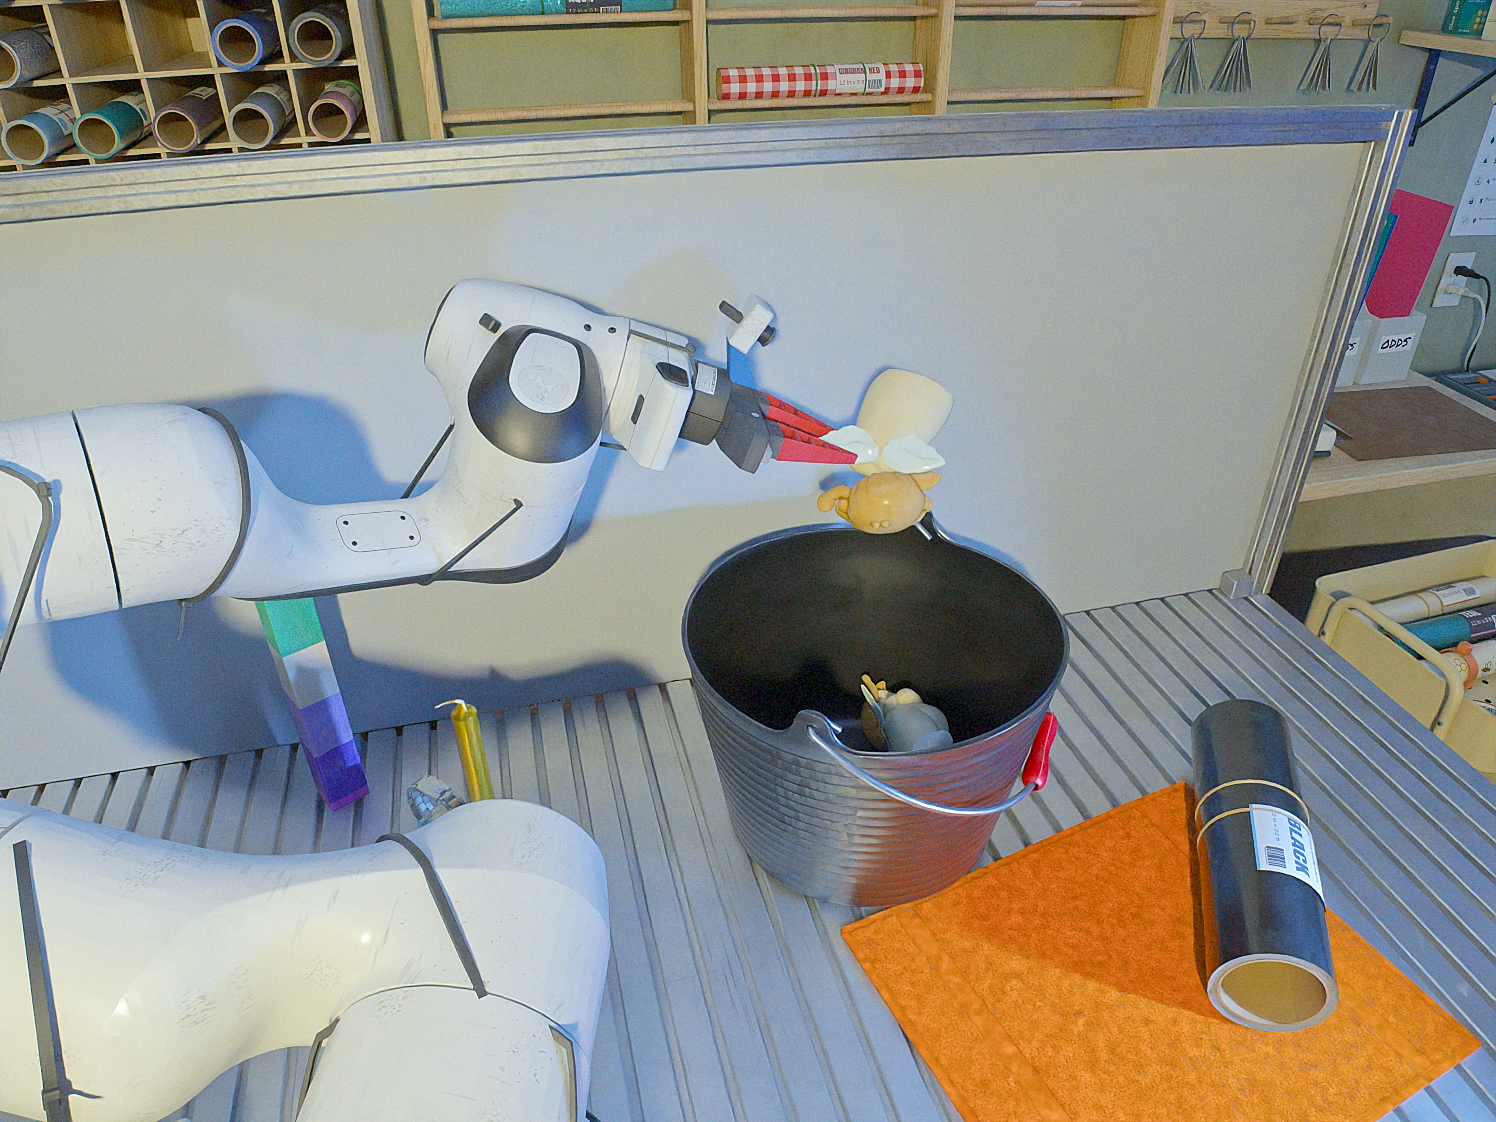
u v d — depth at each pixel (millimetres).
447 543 701
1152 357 1089
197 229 783
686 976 826
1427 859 919
